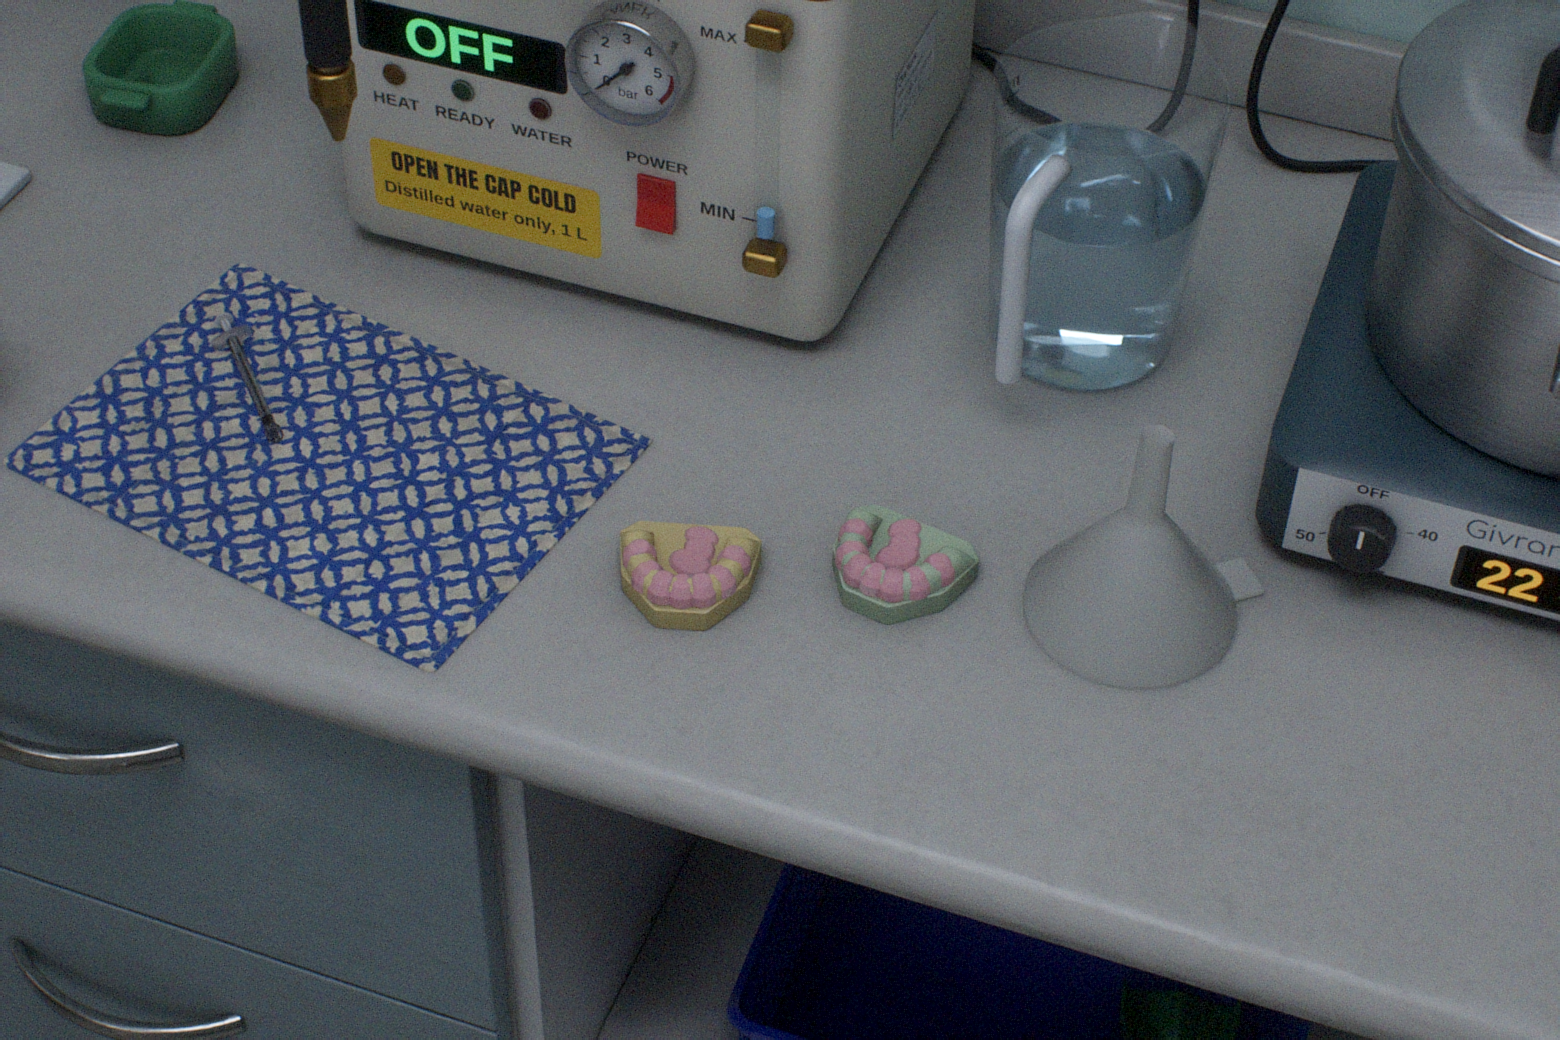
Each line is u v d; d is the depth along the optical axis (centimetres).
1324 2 145.3
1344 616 121.0
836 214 127.1
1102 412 130.9
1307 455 118.5
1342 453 118.1
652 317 135.5
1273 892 109.3
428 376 131.5
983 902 110.1
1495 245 109.9
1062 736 115.3
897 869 110.9
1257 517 123.1
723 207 127.8
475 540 123.2
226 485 125.5
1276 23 142.0
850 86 122.5
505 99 128.2
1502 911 108.7
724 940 154.0
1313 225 142.3
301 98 149.0
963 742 114.9
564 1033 142.1
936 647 119.0
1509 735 115.8
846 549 120.1
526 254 134.8
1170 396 131.9
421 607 119.9
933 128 142.1
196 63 150.3
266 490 125.3
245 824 130.8
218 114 147.8
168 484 125.5
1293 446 119.0
